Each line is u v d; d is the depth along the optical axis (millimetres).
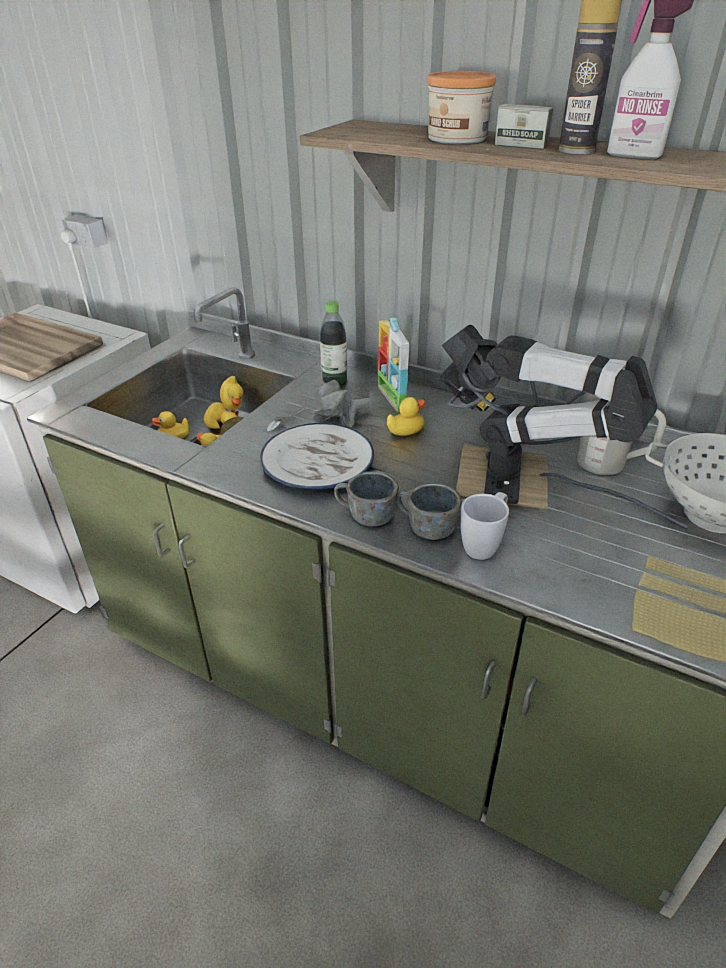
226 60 1636
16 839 1711
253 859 1668
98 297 2347
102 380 1790
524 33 1285
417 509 1235
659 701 1115
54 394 1918
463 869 1646
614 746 1229
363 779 1833
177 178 1871
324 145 1358
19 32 1901
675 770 1184
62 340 2117
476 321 1683
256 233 1870
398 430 1534
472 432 1574
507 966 1485
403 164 1561
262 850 1685
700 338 1445
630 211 1380
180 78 1727
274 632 1606
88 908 1583
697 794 1189
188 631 1826
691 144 1268
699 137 1241
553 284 1538
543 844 1523
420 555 1241
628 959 1494
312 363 1861
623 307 1488
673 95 1108
